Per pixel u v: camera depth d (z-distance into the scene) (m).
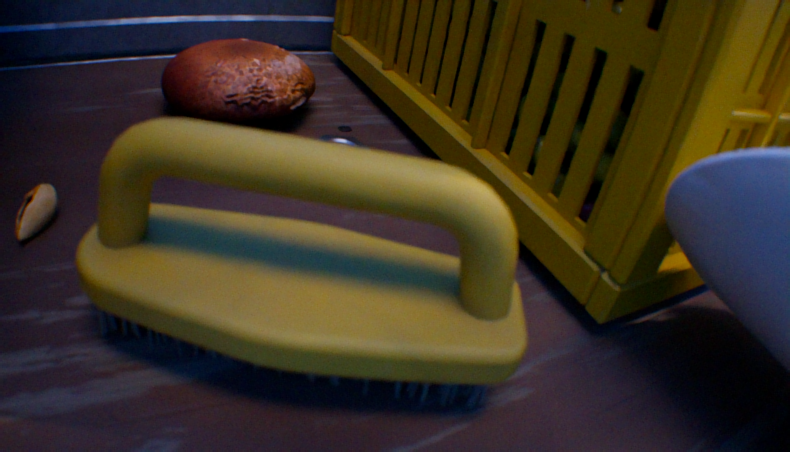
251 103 0.290
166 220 0.163
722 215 0.130
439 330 0.143
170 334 0.139
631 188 0.177
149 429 0.137
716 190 0.128
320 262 0.160
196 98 0.281
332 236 0.172
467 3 0.271
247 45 0.325
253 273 0.150
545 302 0.222
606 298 0.192
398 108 0.343
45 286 0.174
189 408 0.147
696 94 0.146
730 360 0.204
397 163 0.130
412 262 0.168
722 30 0.133
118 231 0.143
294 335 0.133
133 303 0.135
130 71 0.376
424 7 0.313
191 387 0.154
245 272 0.150
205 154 0.127
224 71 0.289
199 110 0.283
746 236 0.123
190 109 0.284
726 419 0.173
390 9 0.361
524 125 0.241
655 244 0.180
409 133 0.351
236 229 0.166
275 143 0.129
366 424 0.155
